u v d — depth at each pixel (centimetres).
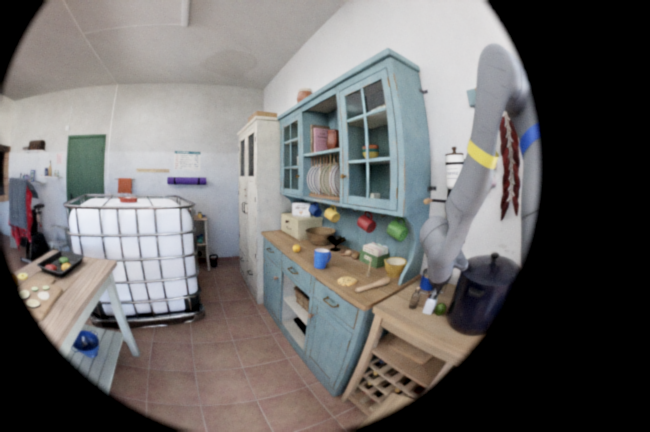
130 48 195.8
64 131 248.6
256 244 210.4
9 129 179.5
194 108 329.0
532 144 9.3
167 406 52.2
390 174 87.7
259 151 213.8
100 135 274.5
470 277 36.9
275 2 151.4
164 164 311.4
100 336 81.0
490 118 15.8
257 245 209.4
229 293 228.5
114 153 284.2
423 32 80.1
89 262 93.0
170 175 313.9
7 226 165.3
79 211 121.2
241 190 281.7
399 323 53.0
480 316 25.8
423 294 65.4
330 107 165.3
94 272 83.3
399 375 46.1
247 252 247.4
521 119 12.0
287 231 195.7
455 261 32.5
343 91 120.2
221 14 166.2
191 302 165.9
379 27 113.1
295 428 44.8
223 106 344.3
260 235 210.8
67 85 233.2
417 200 82.8
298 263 131.0
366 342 67.0
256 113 261.8
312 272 113.7
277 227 216.8
